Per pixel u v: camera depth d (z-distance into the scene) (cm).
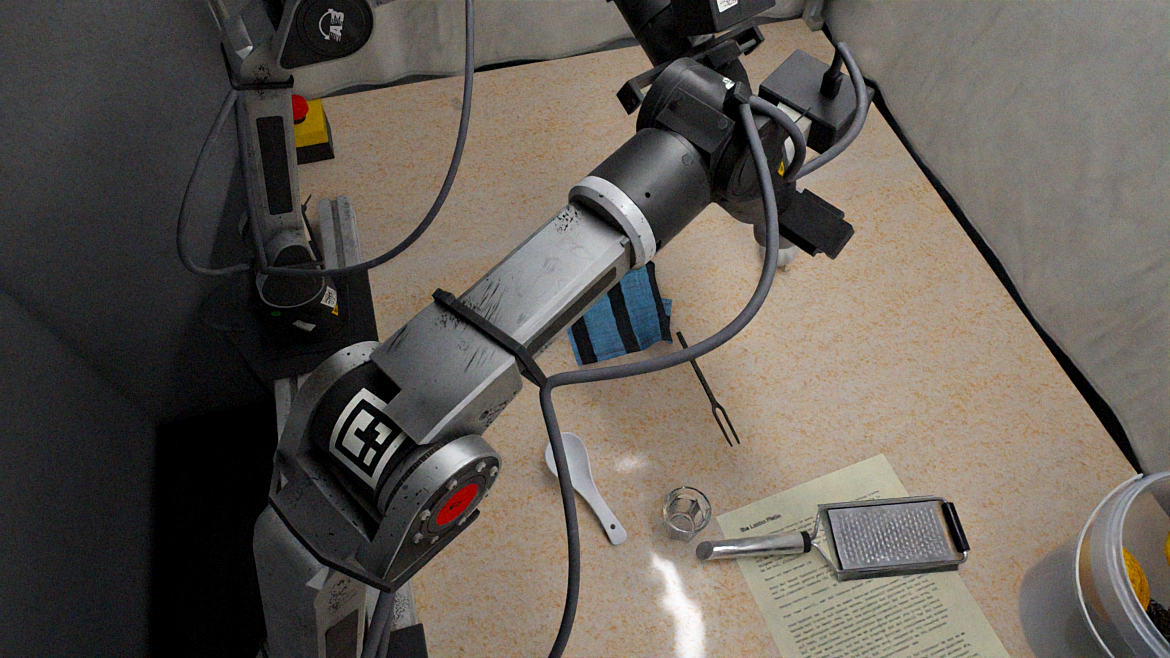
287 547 35.4
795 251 93.2
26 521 121.0
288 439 37.0
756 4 56.0
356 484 35.4
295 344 82.8
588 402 85.3
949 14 95.9
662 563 75.7
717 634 72.1
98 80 102.8
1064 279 86.9
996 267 107.3
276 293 72.0
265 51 54.6
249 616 154.8
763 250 94.2
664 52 61.4
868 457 82.4
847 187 104.2
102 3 94.6
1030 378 88.3
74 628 127.0
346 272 63.4
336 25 53.4
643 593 74.0
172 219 126.8
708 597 74.0
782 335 90.8
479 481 36.0
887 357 89.4
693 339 90.2
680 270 95.8
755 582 74.8
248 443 175.4
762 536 75.4
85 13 95.0
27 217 118.2
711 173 40.5
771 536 75.4
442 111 110.8
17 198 114.8
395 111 110.5
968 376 88.2
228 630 153.2
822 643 71.8
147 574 155.9
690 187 39.2
